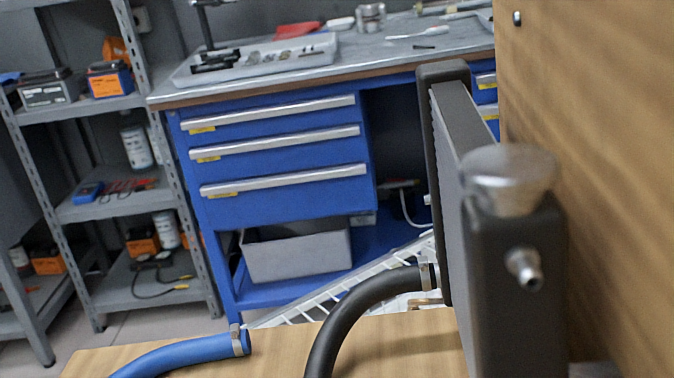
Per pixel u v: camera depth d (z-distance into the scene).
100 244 2.603
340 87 1.680
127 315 2.372
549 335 0.295
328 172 1.758
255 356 0.651
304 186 1.809
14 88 2.132
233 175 1.803
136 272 2.414
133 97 1.892
